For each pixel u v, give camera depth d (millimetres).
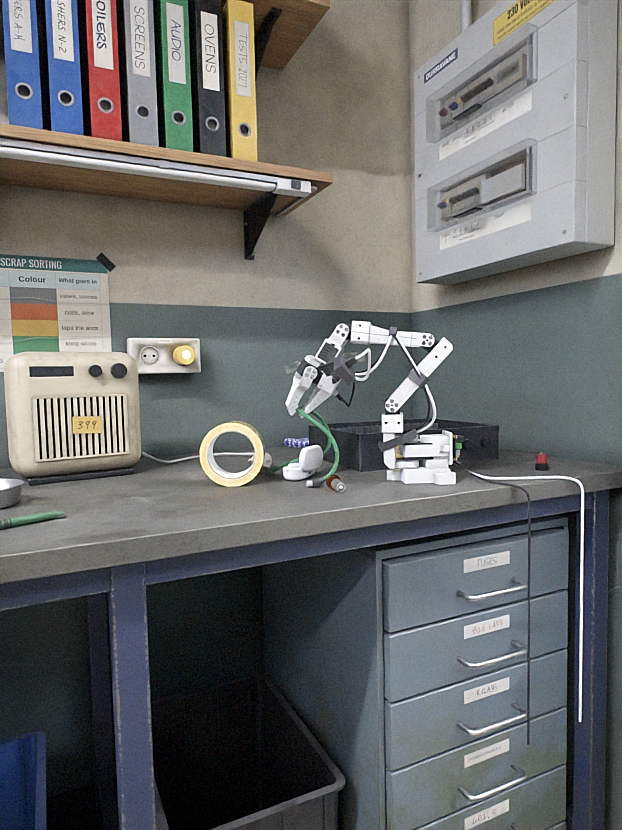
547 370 1175
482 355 1346
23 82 935
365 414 1546
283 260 1419
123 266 1256
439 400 1502
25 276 1173
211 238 1338
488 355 1328
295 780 1094
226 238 1353
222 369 1366
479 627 951
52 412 968
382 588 885
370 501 789
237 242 1365
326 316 1479
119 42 1067
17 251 1166
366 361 1538
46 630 1229
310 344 1463
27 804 1067
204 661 1386
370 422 1311
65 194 1199
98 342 1241
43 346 1195
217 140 1078
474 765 963
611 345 1040
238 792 1248
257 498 825
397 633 883
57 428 970
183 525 682
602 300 1052
